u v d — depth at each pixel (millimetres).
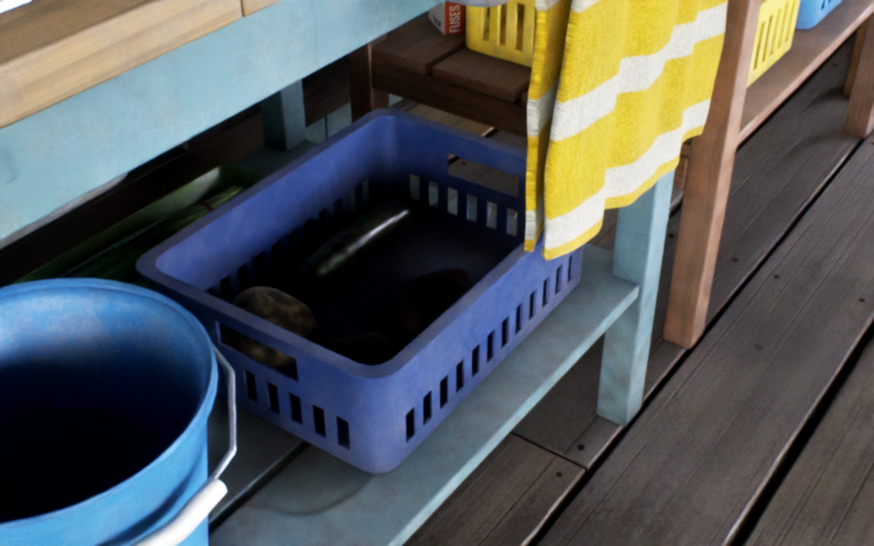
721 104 1250
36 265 1368
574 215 784
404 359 911
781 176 1828
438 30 1583
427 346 928
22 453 886
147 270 1017
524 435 1331
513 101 1432
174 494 728
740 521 1219
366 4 633
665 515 1224
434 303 1116
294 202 1188
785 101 2075
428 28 1590
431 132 1248
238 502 966
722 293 1563
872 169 1839
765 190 1792
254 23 562
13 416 869
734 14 1188
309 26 598
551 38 736
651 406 1369
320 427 1024
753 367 1428
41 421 884
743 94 1264
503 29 1575
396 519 938
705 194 1322
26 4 478
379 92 1591
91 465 916
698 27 880
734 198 1772
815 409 1372
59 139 485
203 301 977
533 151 767
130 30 474
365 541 919
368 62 1549
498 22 1471
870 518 1220
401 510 946
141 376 862
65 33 452
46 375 867
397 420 952
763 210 1742
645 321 1256
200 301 978
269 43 576
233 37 553
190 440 704
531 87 745
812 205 1750
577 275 1196
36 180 482
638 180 859
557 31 744
